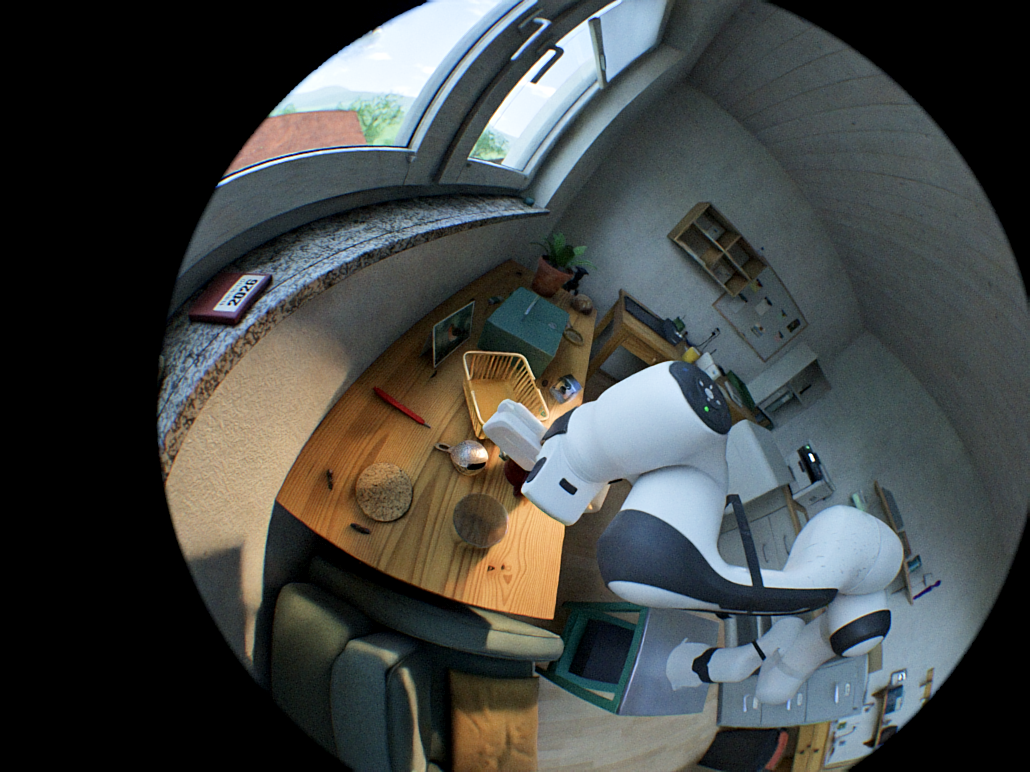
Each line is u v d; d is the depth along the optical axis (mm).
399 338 432
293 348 141
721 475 208
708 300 1708
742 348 1966
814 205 955
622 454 202
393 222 233
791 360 1828
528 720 244
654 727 560
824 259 1260
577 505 244
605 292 1741
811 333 1746
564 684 490
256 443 98
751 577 145
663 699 368
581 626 775
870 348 1486
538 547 382
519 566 342
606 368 2228
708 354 1560
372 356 358
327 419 256
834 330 1669
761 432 1210
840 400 1698
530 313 623
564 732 437
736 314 1744
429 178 309
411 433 357
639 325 1377
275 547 114
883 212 417
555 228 1413
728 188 1097
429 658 256
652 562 146
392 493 280
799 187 921
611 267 1603
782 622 366
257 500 93
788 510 1361
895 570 112
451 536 308
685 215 1280
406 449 337
